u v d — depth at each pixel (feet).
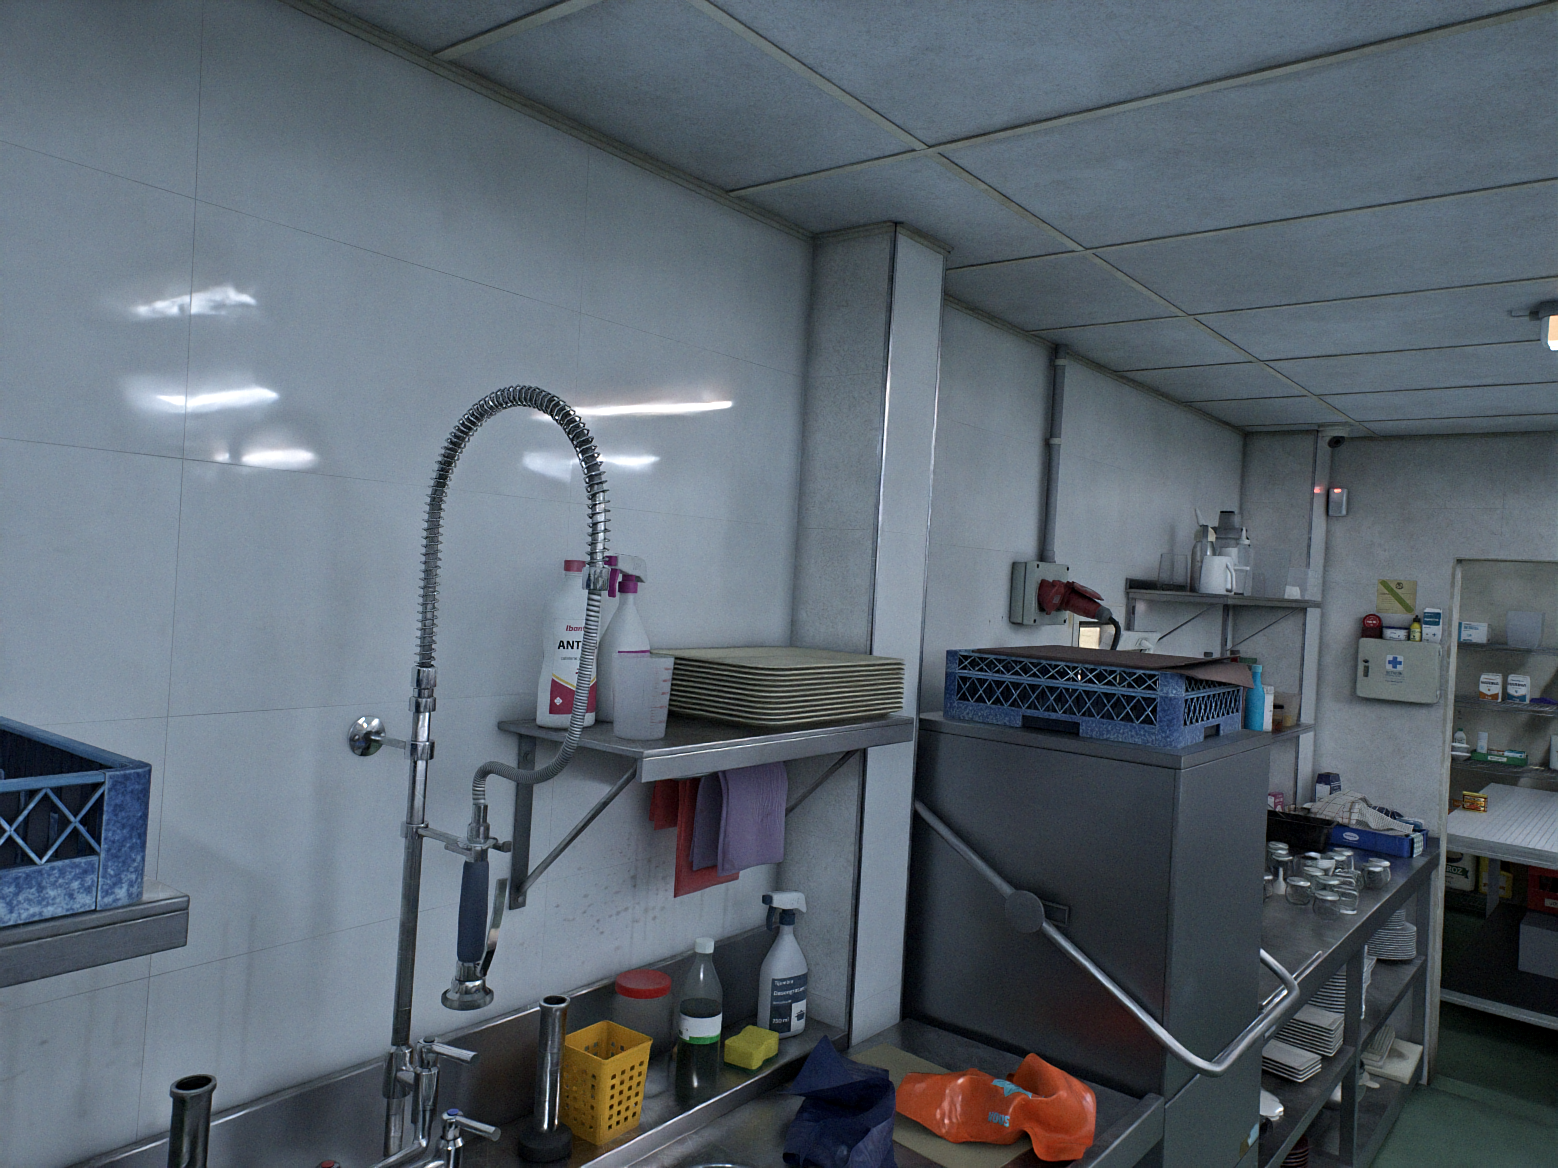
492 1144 5.550
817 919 7.340
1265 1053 10.533
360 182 4.971
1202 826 7.040
